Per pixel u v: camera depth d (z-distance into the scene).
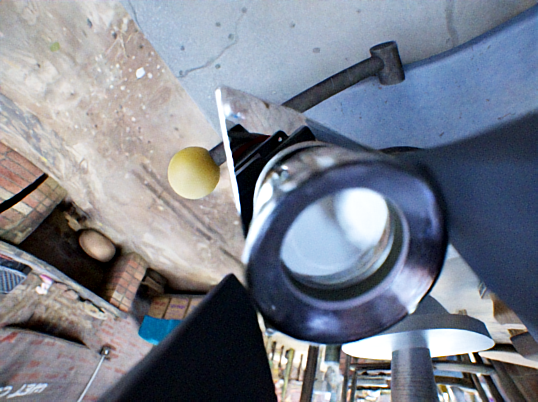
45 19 0.830
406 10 0.105
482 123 0.126
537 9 0.092
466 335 0.092
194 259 2.340
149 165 1.451
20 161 1.643
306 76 0.153
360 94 0.139
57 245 2.239
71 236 2.421
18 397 1.769
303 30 0.128
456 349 0.112
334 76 0.107
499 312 0.255
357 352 0.140
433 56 0.115
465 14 0.102
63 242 2.313
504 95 0.112
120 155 1.428
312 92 0.108
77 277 2.379
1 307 1.758
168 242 2.193
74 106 1.159
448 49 0.113
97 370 2.249
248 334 0.065
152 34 0.141
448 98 0.122
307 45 0.135
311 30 0.127
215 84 0.170
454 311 0.392
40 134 1.397
